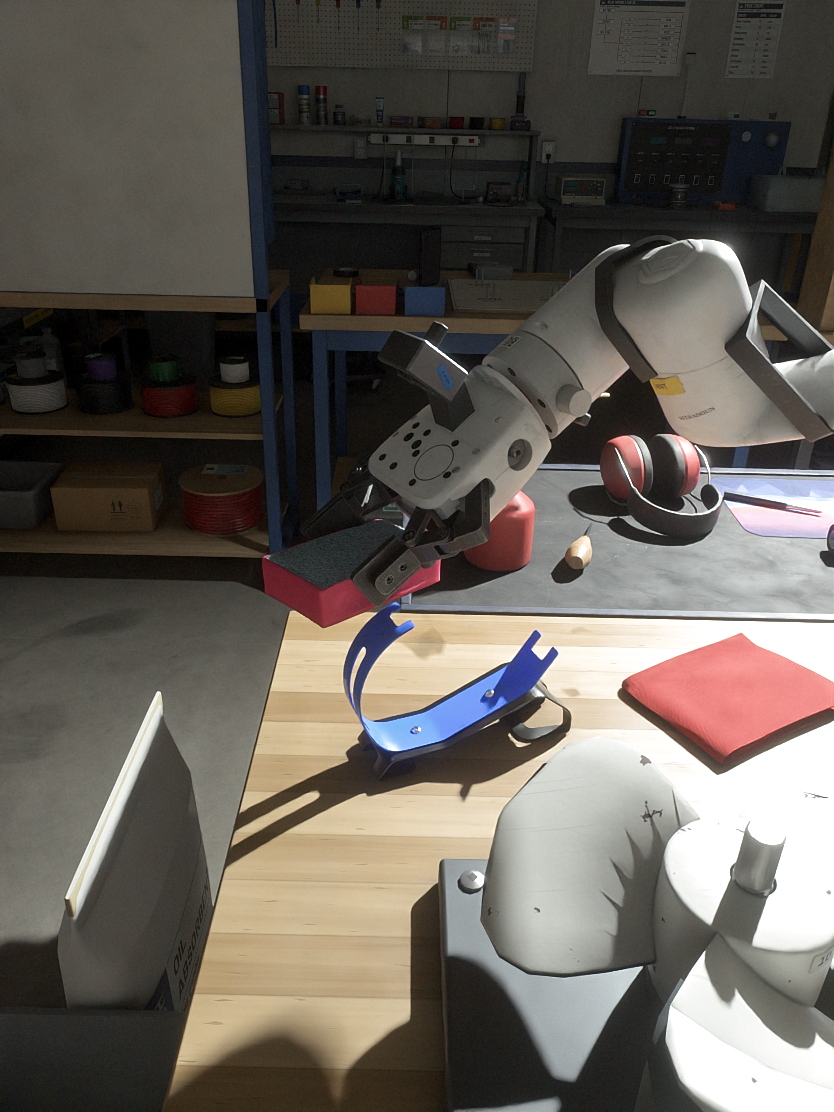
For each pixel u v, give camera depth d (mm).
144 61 1994
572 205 4635
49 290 2235
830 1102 343
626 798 485
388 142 4818
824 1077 364
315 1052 447
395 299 2244
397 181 4688
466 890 518
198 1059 443
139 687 2214
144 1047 1031
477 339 2303
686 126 4786
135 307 2249
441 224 4636
